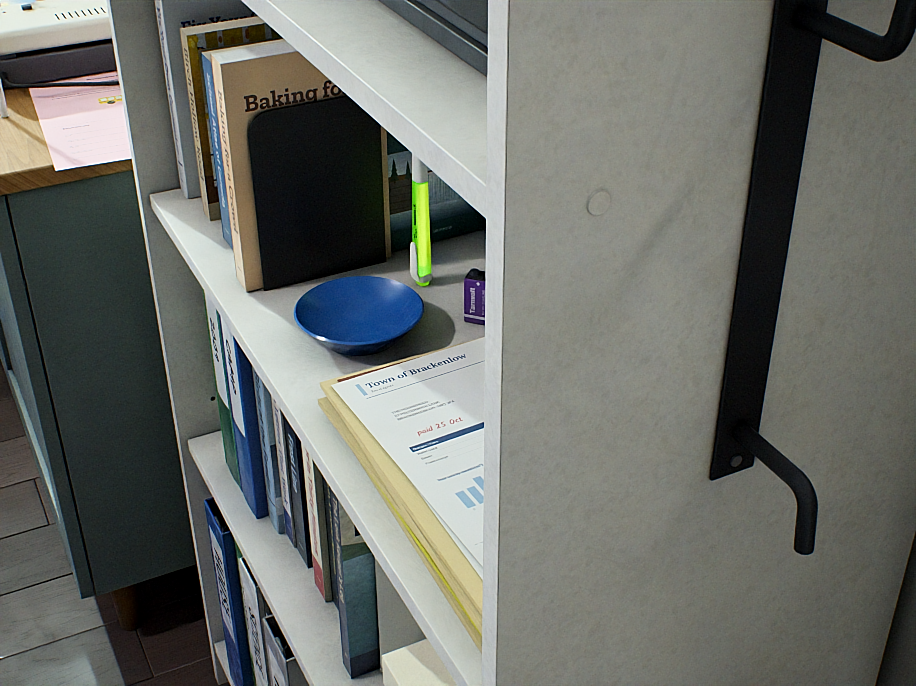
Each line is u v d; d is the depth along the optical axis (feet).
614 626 2.249
